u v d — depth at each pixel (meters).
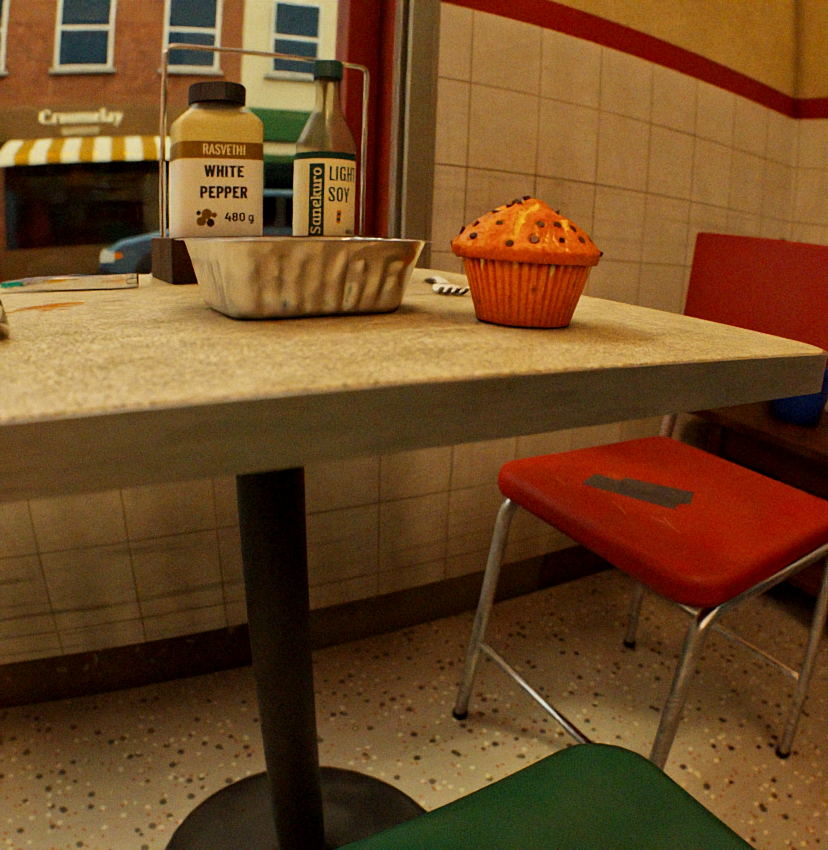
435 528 1.238
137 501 0.950
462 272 1.100
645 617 1.326
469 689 1.003
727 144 1.318
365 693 1.080
